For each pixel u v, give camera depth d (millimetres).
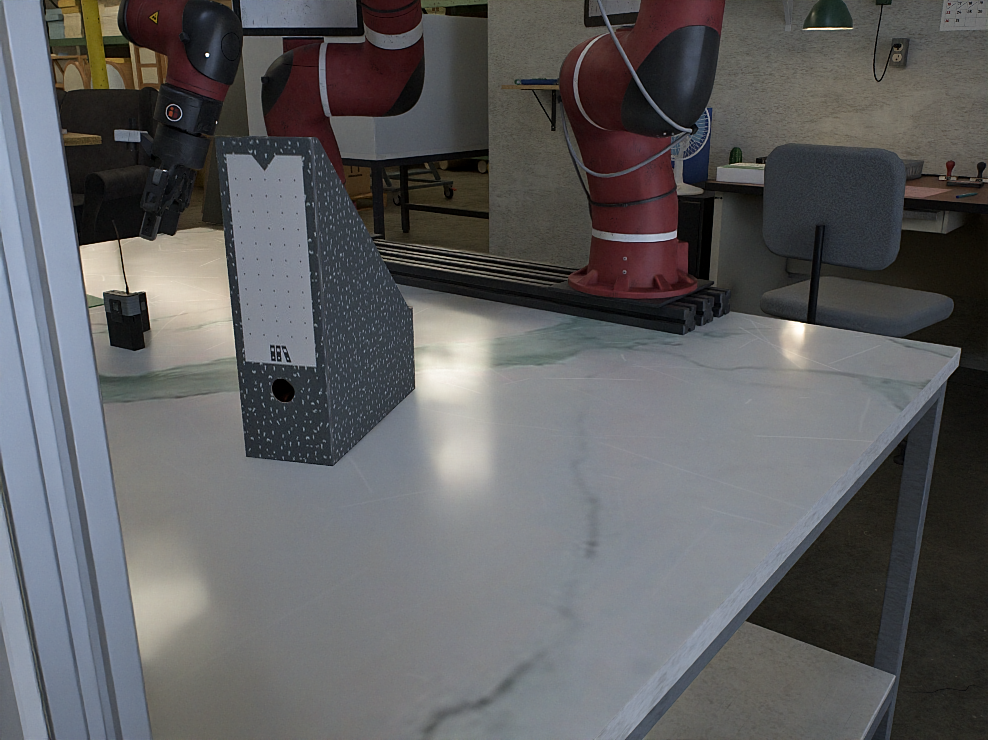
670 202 1405
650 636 637
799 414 1050
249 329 888
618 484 872
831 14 3025
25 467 231
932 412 1303
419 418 1040
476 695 577
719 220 3417
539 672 599
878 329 2603
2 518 229
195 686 586
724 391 1126
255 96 5465
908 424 1151
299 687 585
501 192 4986
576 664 607
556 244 4833
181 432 1001
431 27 5110
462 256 1753
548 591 693
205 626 650
